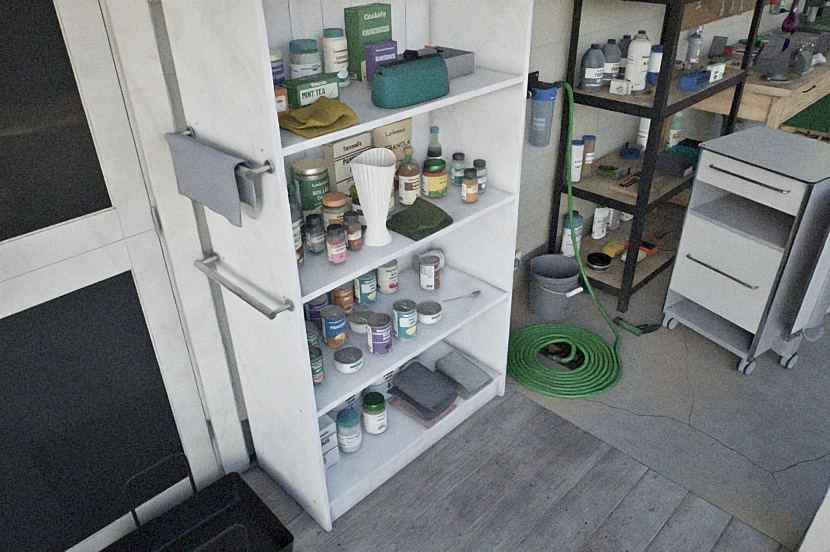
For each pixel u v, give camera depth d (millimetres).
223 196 1416
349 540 1942
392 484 2126
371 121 1483
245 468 2189
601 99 2644
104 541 1893
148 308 1718
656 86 2697
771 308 2400
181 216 1669
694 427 2330
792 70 3056
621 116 3277
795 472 2138
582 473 2149
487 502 2054
